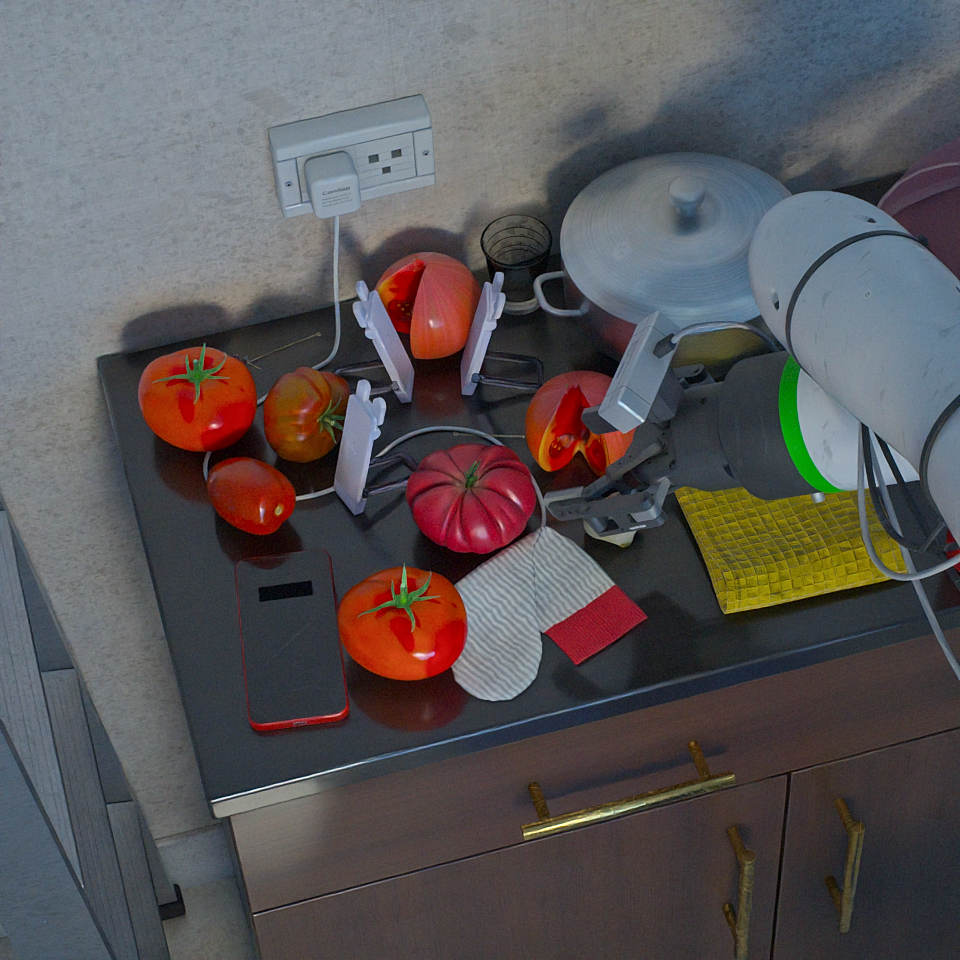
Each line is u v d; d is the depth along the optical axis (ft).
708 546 6.298
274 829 6.205
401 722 6.077
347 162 6.380
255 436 6.657
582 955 7.144
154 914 7.999
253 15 6.116
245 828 6.166
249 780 5.995
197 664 6.210
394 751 6.028
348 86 6.372
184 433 6.486
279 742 6.057
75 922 6.199
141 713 8.180
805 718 6.484
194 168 6.442
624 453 6.384
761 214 6.447
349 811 6.235
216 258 6.707
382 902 6.617
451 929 6.826
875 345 4.800
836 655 6.217
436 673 6.056
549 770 6.341
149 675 8.035
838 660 6.313
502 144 6.671
